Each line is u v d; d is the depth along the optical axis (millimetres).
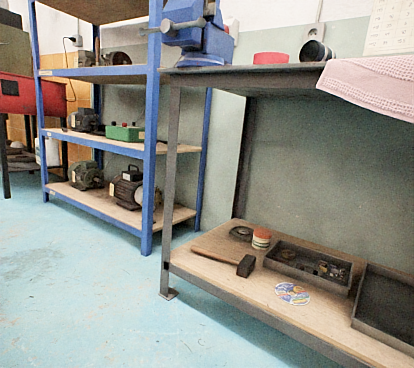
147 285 1103
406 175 1042
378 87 498
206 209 1658
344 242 1213
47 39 2444
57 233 1476
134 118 1919
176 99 850
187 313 965
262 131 1365
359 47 1069
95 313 923
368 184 1122
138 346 808
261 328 927
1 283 1032
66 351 771
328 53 649
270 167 1370
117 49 1914
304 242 1243
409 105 474
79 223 1632
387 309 809
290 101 1260
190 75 798
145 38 1739
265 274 942
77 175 1867
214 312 983
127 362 754
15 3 2679
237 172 1393
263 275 935
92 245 1383
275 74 650
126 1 1481
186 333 874
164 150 1275
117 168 2127
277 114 1306
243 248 1125
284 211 1361
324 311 776
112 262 1246
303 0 1162
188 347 821
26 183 2336
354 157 1138
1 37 2345
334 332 699
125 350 791
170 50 1633
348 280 934
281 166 1334
